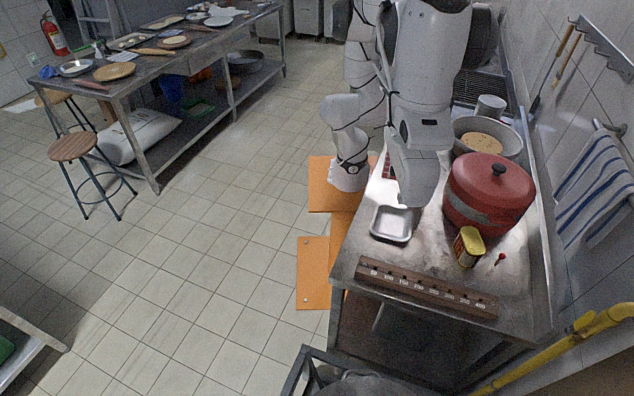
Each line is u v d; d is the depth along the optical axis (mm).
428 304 823
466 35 351
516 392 820
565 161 942
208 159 2532
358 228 1009
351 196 1245
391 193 1123
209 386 1362
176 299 1667
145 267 1806
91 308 1608
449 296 802
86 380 1349
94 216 2084
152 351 1463
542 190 1063
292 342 1519
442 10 329
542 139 1179
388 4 424
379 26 421
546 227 957
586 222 632
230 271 1802
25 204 2159
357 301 1467
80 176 2386
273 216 2105
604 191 599
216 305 1650
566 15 1204
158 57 2017
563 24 1217
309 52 4215
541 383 720
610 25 838
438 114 415
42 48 3482
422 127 404
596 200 617
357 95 1030
